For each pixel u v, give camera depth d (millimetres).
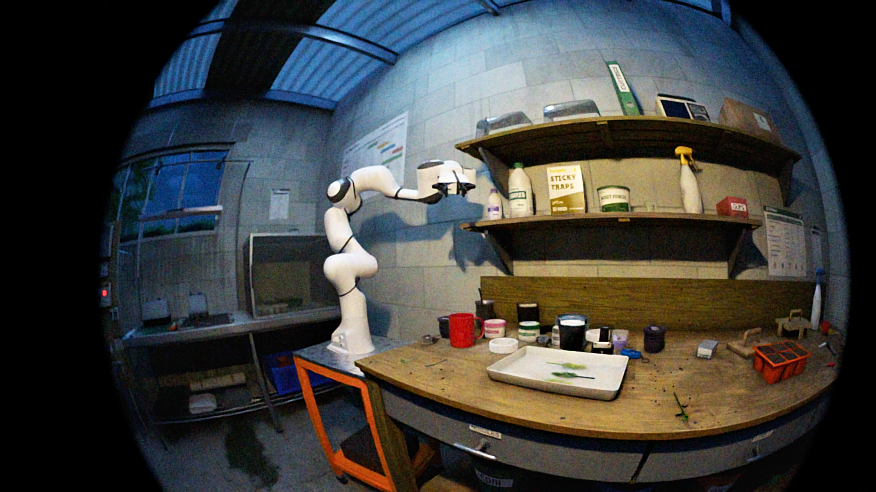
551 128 786
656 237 829
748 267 560
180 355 845
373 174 989
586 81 873
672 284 784
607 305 941
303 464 992
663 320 809
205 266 1217
